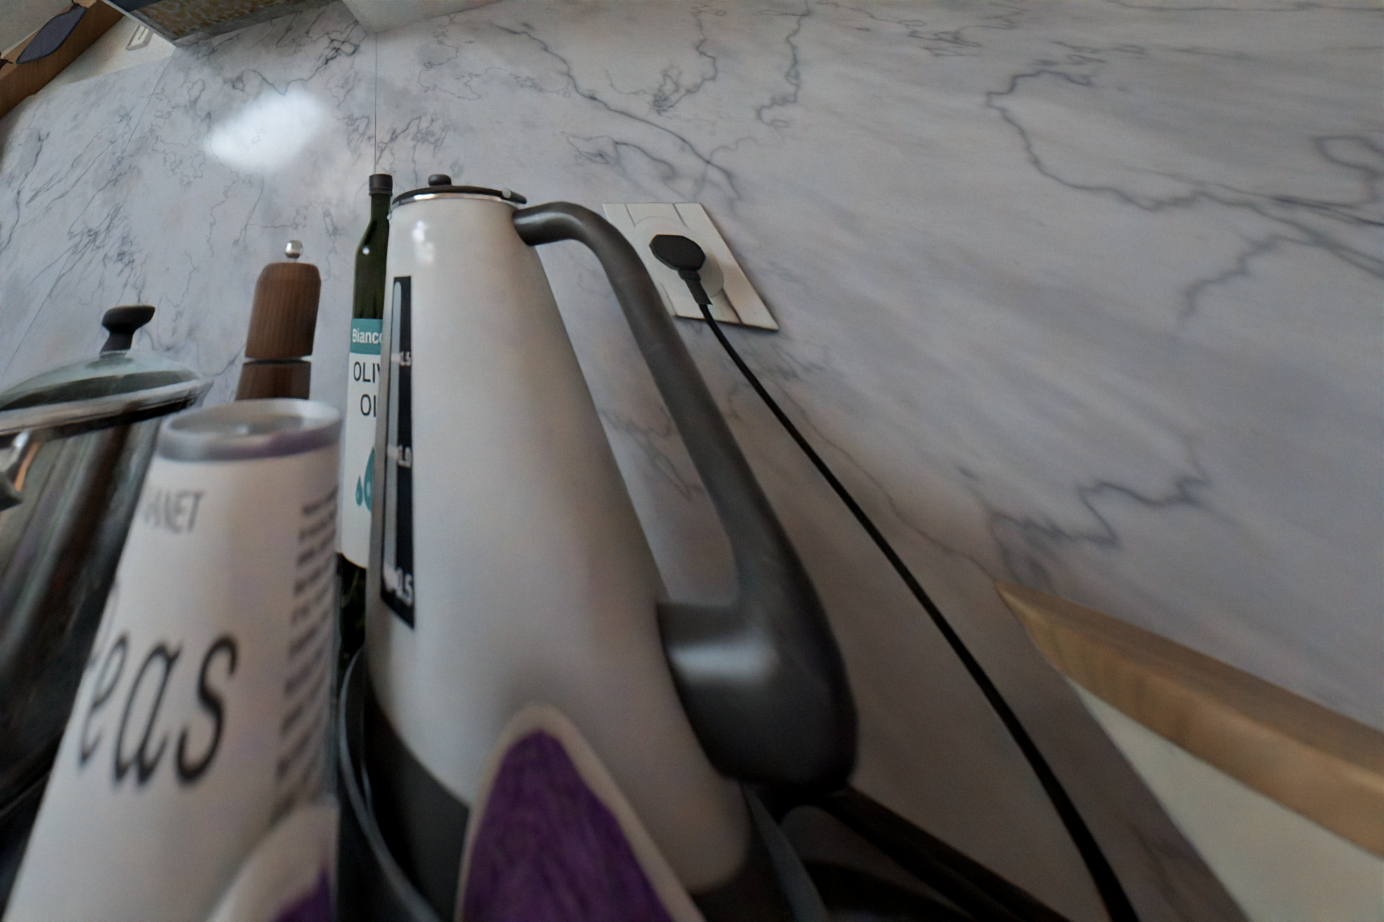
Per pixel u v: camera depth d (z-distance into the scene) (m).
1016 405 0.300
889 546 0.267
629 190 0.419
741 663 0.176
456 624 0.183
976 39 0.405
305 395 0.229
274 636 0.124
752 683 0.174
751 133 0.412
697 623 0.186
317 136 0.633
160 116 0.851
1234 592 0.267
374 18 0.696
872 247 0.347
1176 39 0.375
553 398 0.221
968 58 0.398
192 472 0.136
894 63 0.411
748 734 0.173
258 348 0.232
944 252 0.337
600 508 0.202
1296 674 0.258
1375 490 0.275
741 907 0.165
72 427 0.262
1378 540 0.269
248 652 0.121
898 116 0.387
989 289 0.324
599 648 0.178
